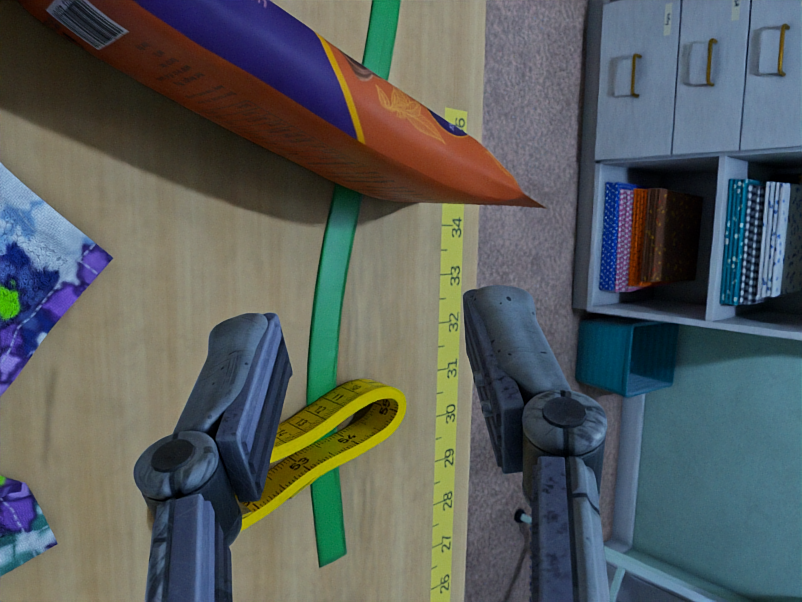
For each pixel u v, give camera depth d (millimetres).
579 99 1891
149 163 209
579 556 67
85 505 208
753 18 1465
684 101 1610
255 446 96
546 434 82
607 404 2231
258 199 238
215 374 103
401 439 306
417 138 195
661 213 1759
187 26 145
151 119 208
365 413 288
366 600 303
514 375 94
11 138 181
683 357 2125
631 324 1888
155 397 220
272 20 157
